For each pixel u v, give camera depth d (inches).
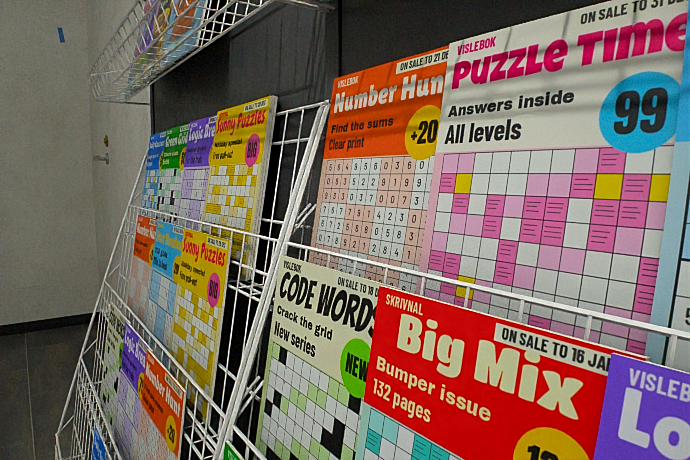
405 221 17.37
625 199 11.14
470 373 12.22
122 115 69.16
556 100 12.81
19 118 97.66
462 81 15.56
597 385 9.61
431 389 13.20
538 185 13.02
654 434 8.52
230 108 31.48
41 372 80.99
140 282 41.72
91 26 98.25
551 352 10.50
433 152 16.58
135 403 33.75
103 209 96.86
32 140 99.56
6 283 99.16
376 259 18.44
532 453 10.61
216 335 26.61
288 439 19.43
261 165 26.96
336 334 17.43
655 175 10.65
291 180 27.07
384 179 18.57
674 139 10.38
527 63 13.64
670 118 10.48
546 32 13.22
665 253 10.16
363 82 20.34
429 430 13.10
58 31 100.16
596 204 11.69
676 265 9.96
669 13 10.62
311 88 24.69
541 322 12.52
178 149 41.75
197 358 28.58
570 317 11.91
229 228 27.46
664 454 8.35
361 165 19.87
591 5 12.65
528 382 10.88
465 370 12.35
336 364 17.25
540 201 12.93
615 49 11.61
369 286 16.14
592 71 12.06
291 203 22.49
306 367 18.87
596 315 10.25
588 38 12.21
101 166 95.63
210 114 37.01
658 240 10.46
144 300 40.17
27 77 97.70
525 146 13.46
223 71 34.32
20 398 70.92
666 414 8.41
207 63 36.92
